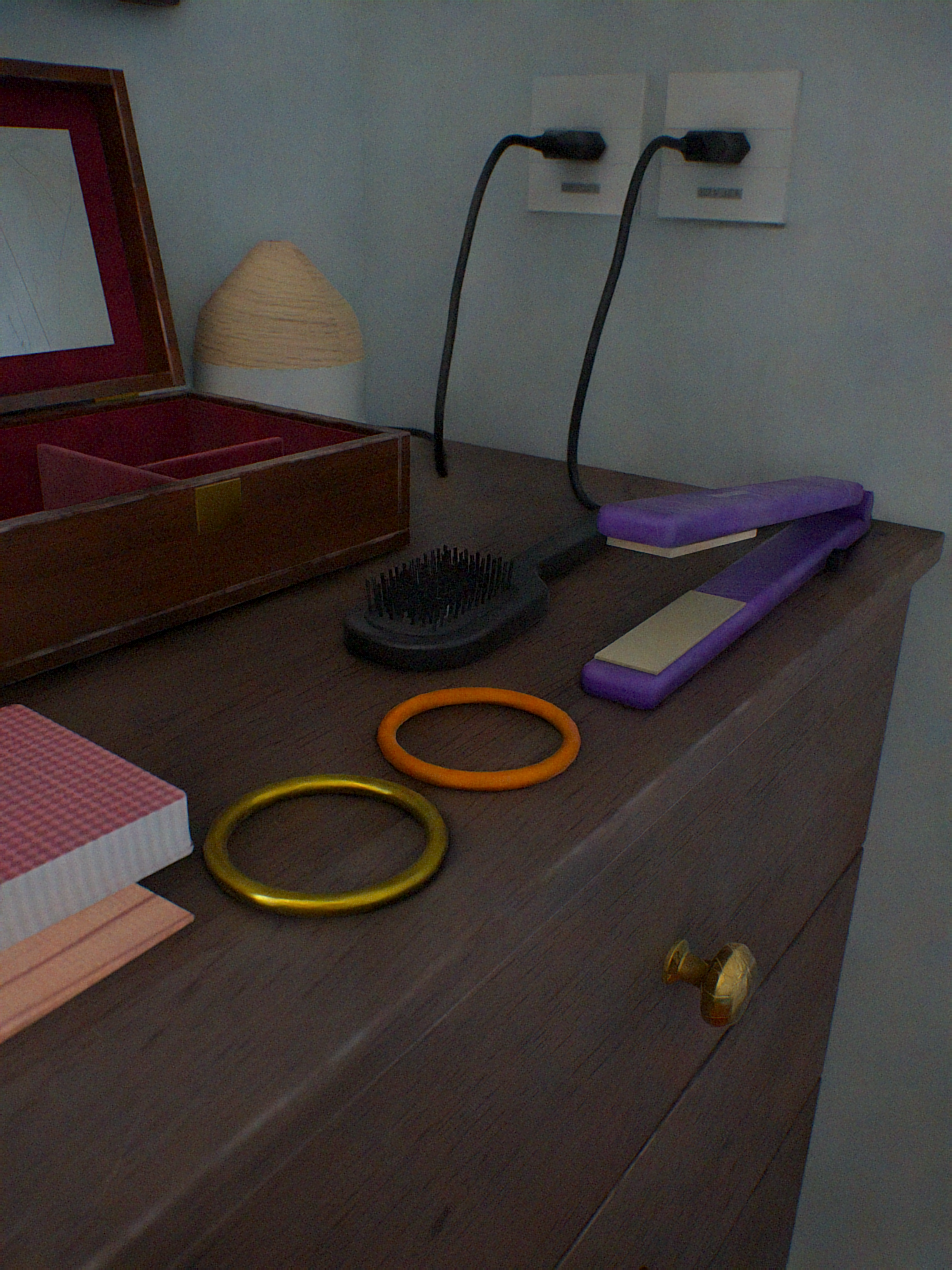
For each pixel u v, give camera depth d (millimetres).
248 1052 251
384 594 470
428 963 281
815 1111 798
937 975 781
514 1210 384
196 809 345
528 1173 386
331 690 426
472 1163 347
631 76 712
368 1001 268
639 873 404
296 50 784
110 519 433
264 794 344
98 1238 207
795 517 509
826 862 640
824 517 615
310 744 386
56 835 293
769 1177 722
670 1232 557
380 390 917
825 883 650
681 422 771
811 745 553
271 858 322
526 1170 384
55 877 285
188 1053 251
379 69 828
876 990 812
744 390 738
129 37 677
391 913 300
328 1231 286
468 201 817
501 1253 384
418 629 449
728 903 502
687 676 434
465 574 491
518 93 770
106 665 442
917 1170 837
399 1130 304
